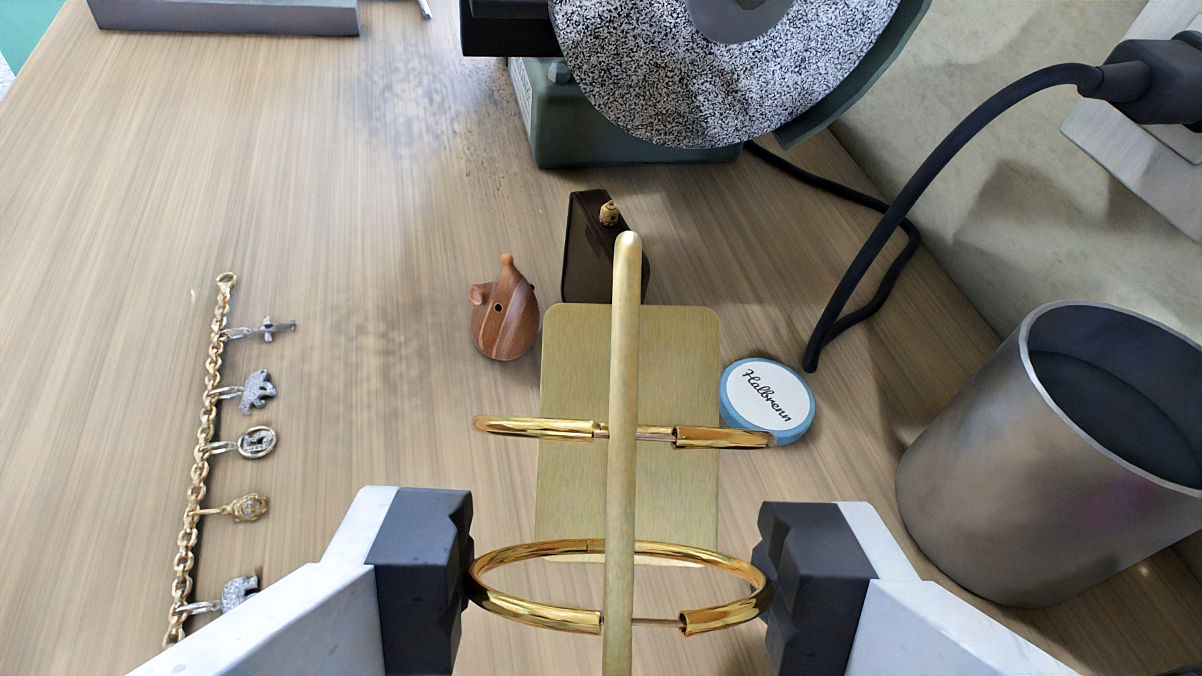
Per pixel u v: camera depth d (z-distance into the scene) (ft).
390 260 1.016
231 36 1.411
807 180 1.293
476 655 0.658
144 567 0.675
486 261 1.041
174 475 0.744
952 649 0.220
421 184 1.151
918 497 0.786
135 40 1.352
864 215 1.253
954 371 1.005
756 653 0.692
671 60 0.876
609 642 0.215
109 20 1.355
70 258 0.939
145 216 1.014
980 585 0.749
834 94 0.991
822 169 1.345
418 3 1.603
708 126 0.972
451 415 0.842
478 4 0.732
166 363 0.842
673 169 1.278
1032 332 0.726
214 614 0.653
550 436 0.228
